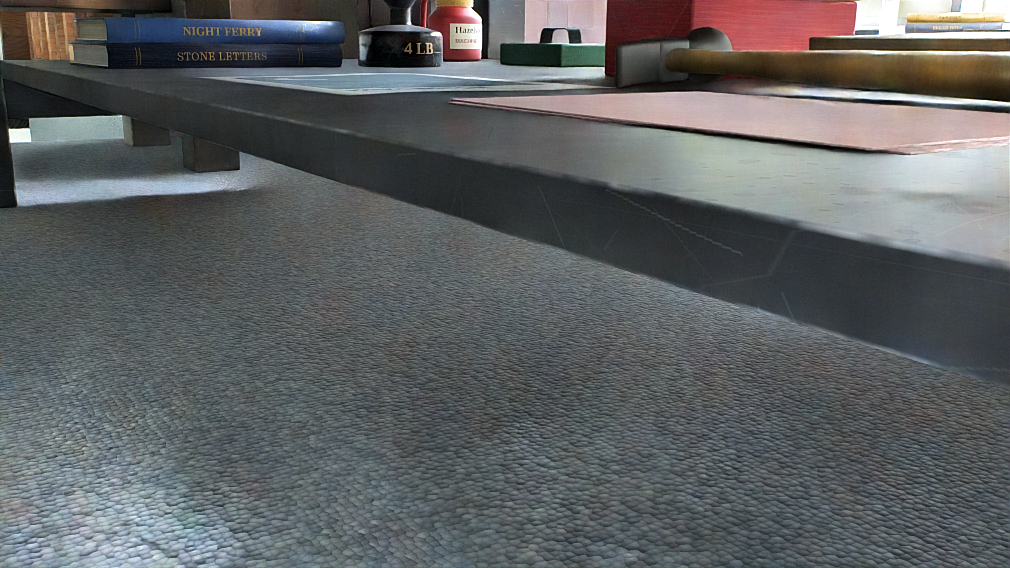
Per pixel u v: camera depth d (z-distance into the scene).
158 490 0.420
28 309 0.692
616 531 0.388
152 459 0.451
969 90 0.474
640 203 0.205
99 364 0.579
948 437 0.484
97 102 0.659
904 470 0.446
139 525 0.390
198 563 0.362
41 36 3.187
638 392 0.541
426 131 0.325
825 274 0.167
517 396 0.533
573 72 0.882
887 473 0.443
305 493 0.418
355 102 0.462
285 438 0.475
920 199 0.194
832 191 0.204
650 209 0.203
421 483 0.428
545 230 0.236
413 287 0.762
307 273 0.804
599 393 0.539
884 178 0.223
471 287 0.764
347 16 1.509
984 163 0.252
